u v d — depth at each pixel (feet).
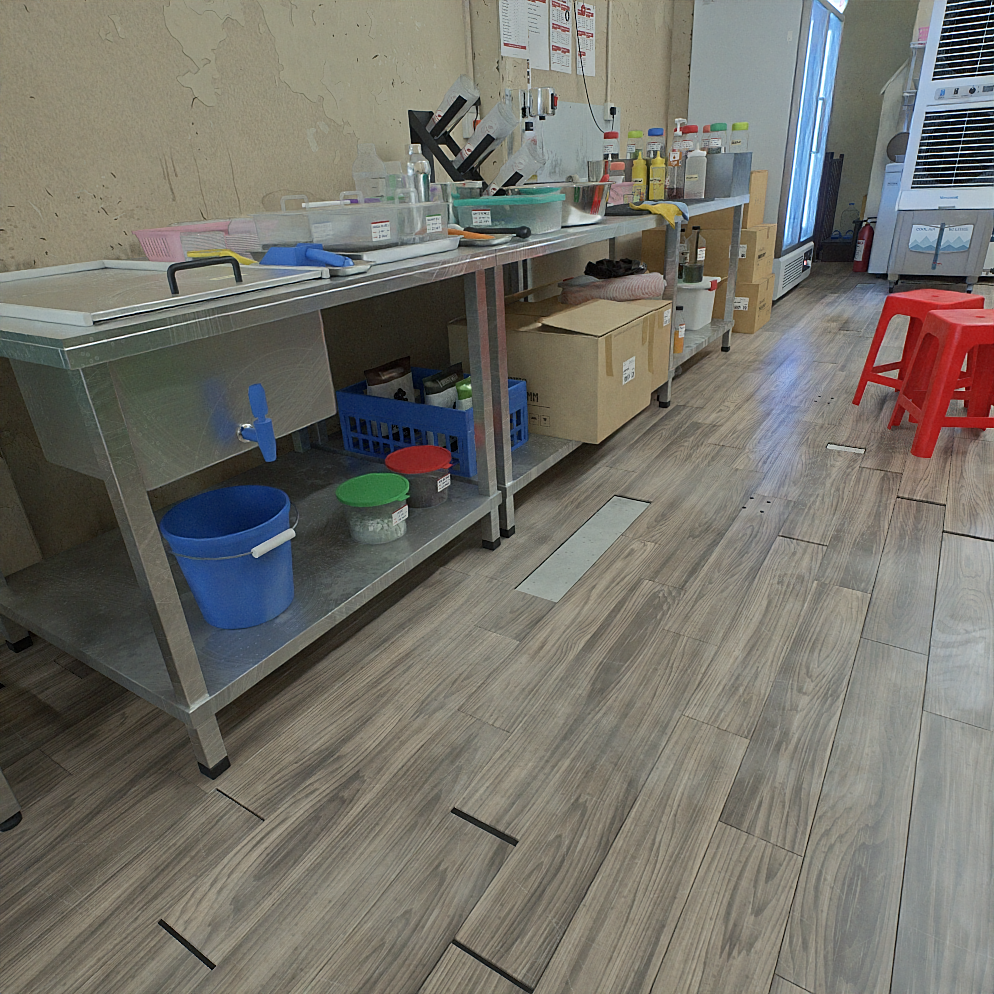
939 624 4.991
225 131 6.505
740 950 3.002
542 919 3.167
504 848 3.508
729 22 13.712
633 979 2.915
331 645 5.110
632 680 4.605
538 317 7.565
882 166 19.875
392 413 6.633
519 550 6.253
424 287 9.393
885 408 9.234
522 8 9.259
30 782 4.053
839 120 22.650
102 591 4.901
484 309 5.386
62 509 5.921
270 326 3.869
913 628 4.964
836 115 22.641
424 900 3.277
